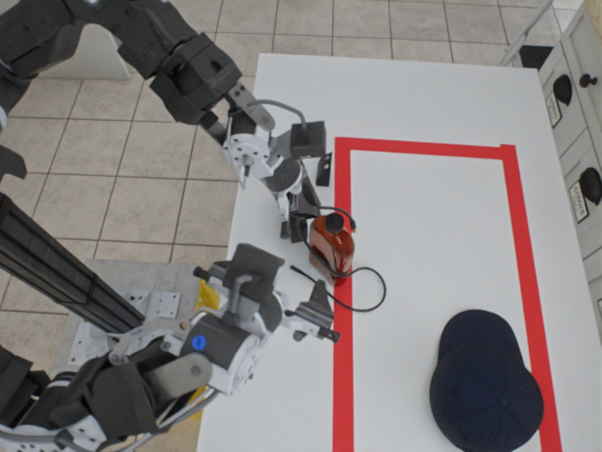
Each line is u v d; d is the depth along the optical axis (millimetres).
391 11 2346
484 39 2252
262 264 385
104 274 1166
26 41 485
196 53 483
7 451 422
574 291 881
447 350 800
